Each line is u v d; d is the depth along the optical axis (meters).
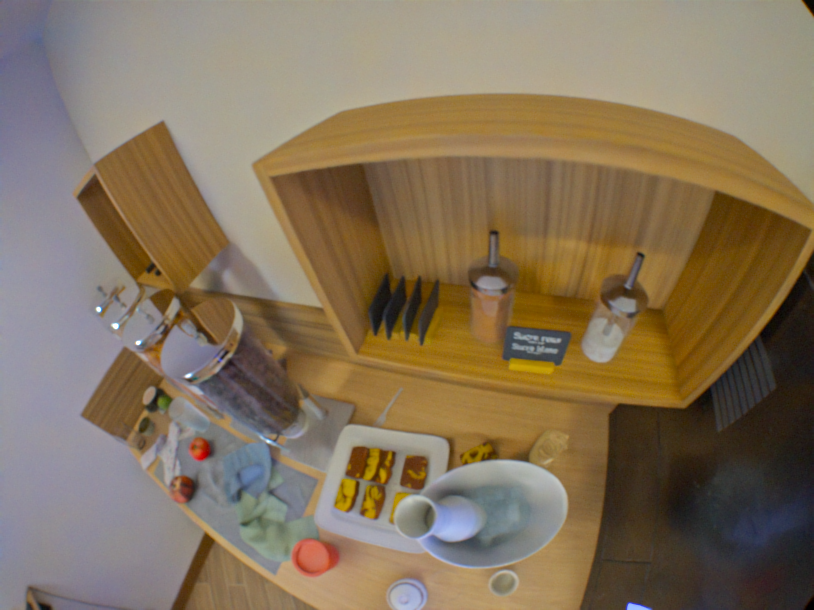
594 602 0.302
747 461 0.133
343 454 0.746
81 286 0.726
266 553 0.565
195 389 0.414
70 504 0.555
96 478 0.720
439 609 0.435
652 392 0.316
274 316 0.919
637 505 0.349
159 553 0.924
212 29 0.289
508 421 0.731
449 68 0.287
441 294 0.541
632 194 0.297
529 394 0.747
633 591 0.219
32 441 0.468
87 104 0.447
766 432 0.118
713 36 0.093
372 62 0.307
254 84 0.367
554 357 0.376
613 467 0.514
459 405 0.798
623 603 0.221
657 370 0.333
